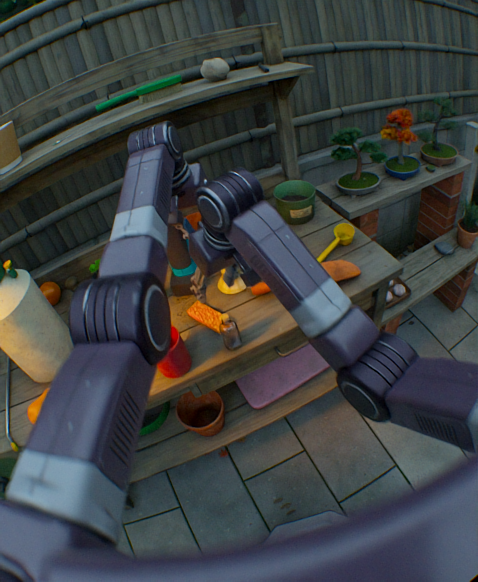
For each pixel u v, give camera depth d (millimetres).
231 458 1403
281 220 433
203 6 844
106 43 823
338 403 1478
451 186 1305
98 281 346
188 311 873
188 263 902
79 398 247
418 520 77
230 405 1271
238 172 439
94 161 860
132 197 435
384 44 1123
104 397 248
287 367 1308
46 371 780
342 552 77
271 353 877
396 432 1300
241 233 428
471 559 57
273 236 424
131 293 319
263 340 786
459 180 1289
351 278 860
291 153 1079
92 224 1211
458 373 282
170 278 998
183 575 81
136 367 302
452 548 64
